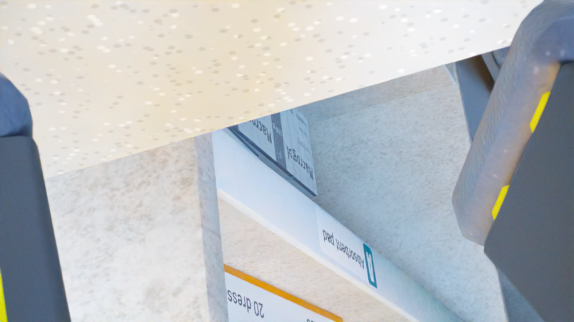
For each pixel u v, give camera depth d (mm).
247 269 521
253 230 464
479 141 75
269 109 254
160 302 369
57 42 211
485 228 77
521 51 69
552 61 67
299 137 1147
